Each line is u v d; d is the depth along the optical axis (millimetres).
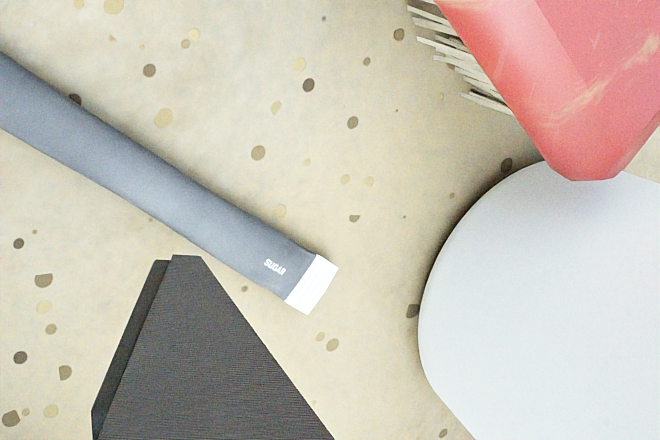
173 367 80
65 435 202
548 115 181
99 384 201
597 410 183
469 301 219
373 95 210
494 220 224
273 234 204
